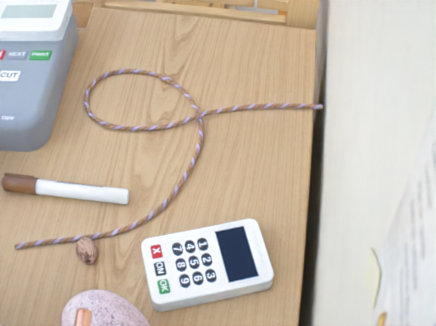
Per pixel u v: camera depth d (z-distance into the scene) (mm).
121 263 559
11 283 541
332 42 702
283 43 766
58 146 653
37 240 568
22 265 554
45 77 666
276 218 594
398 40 296
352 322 328
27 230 581
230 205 604
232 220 592
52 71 676
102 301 470
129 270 555
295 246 572
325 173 620
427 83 228
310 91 709
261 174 629
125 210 599
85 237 561
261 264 541
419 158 226
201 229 566
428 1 235
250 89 711
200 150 650
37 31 698
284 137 663
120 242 575
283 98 702
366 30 419
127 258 563
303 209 600
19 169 632
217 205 604
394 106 292
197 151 643
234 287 526
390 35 321
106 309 465
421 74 240
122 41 768
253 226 569
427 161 213
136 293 539
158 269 536
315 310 532
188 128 671
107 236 576
